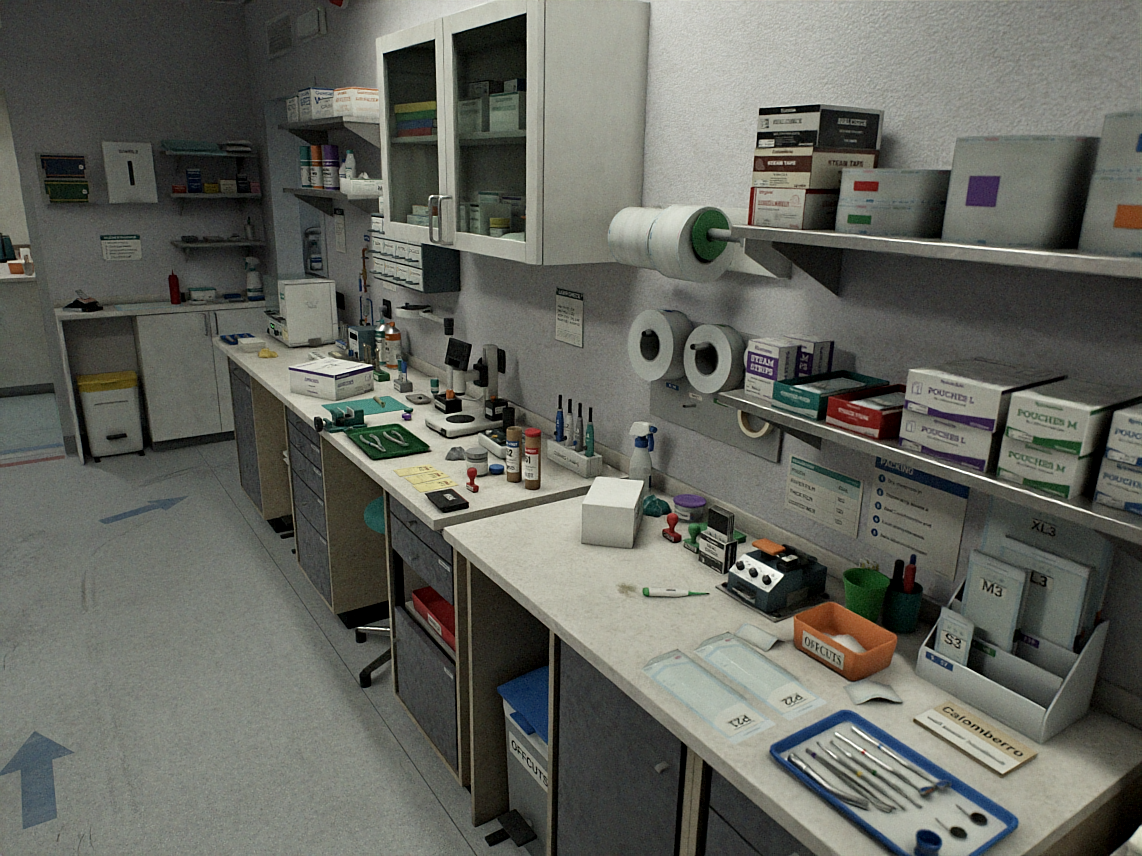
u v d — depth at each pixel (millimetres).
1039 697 1281
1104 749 1247
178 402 5112
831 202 1485
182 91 4951
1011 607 1307
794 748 1231
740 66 1799
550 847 1877
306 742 2577
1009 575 1303
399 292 3614
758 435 1859
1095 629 1266
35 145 4625
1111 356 1264
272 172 5062
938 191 1304
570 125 1970
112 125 4800
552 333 2606
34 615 3268
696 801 1383
